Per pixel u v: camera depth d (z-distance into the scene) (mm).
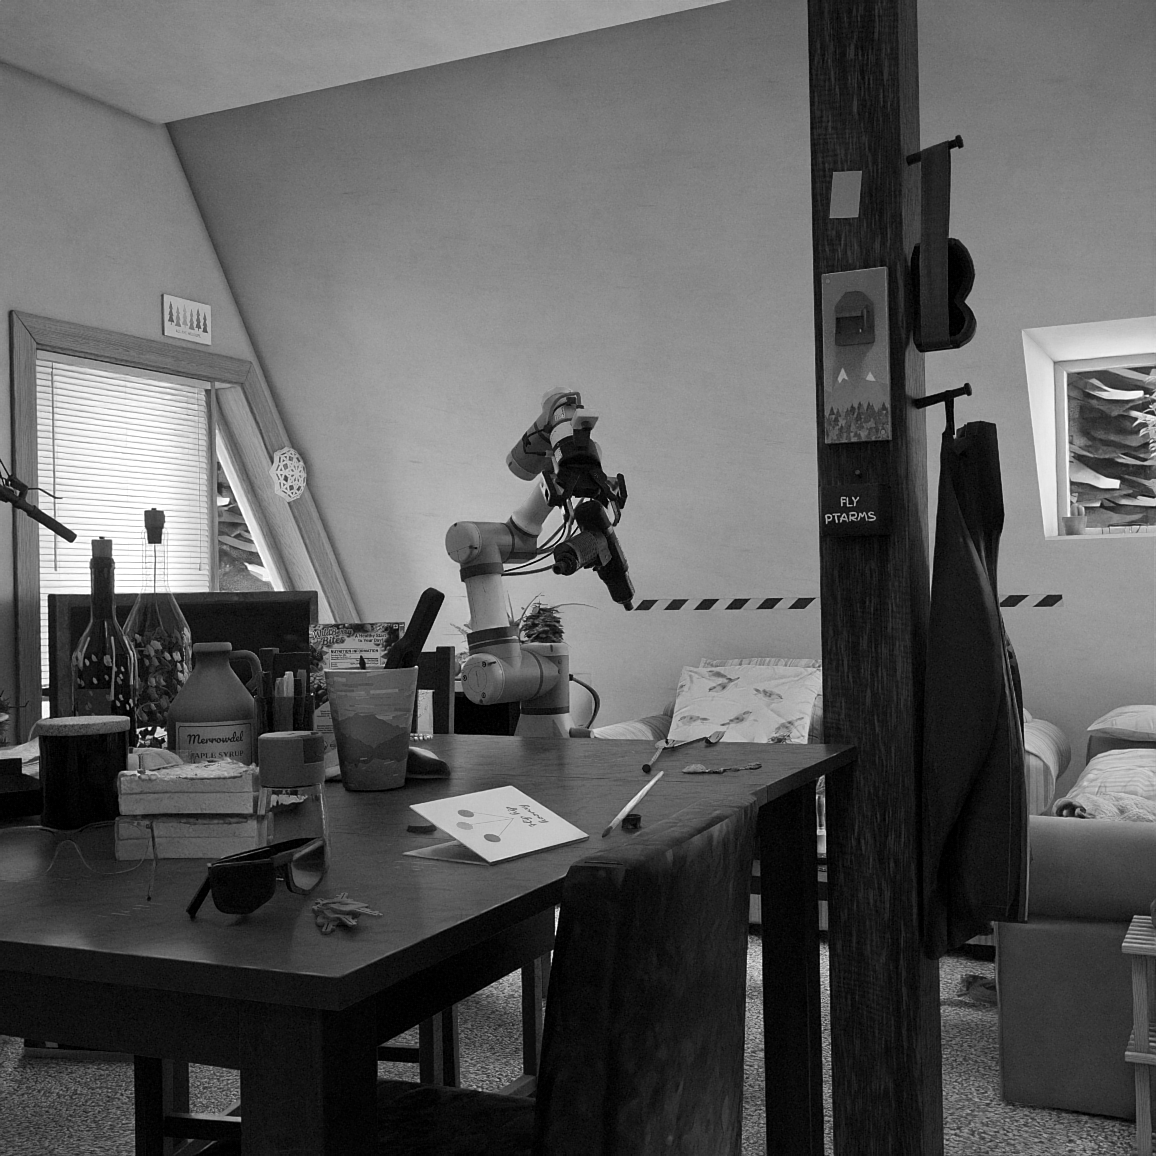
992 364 4505
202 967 931
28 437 4541
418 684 2785
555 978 1044
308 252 5241
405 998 1084
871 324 2109
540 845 1303
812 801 2085
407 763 1834
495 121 4682
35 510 3708
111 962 964
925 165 2122
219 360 5377
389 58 4535
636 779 1791
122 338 4924
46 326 4619
